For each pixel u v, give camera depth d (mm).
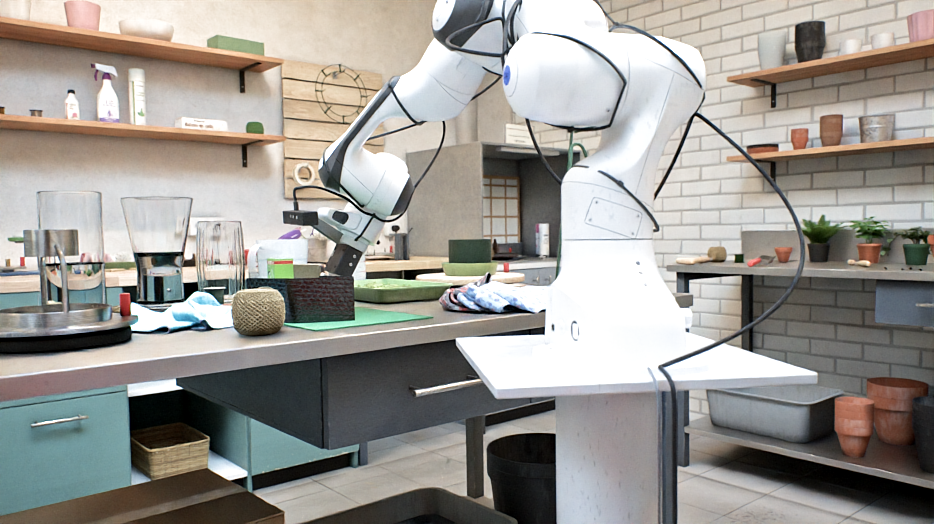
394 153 4147
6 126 2869
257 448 2904
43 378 861
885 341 3088
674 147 3828
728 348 919
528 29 965
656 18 3874
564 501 886
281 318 1153
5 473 2350
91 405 2508
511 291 1473
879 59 2926
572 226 866
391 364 1218
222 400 1468
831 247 3216
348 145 1330
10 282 2340
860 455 2683
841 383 3234
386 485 2999
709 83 3656
